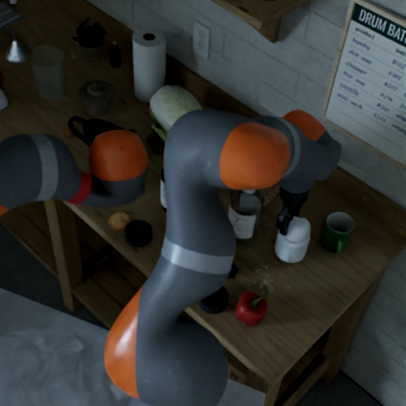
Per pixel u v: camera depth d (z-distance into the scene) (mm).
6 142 1217
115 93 2127
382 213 1873
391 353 2244
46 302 2662
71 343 1624
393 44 1557
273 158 1077
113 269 2566
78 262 2423
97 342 1630
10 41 2390
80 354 1606
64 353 1605
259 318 1590
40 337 1631
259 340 1612
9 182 1172
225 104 2136
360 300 2057
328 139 1439
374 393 2449
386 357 2272
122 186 1349
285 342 1613
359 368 2439
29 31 2440
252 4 1586
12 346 1610
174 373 1129
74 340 1630
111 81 2271
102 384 1556
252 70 1983
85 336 1639
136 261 1757
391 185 1817
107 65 2331
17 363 1581
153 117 2074
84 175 1297
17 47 2292
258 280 1734
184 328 1173
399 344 2184
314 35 1732
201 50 2093
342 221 1811
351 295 1720
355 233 1866
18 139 1222
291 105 1939
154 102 2040
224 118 1099
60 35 2436
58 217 2164
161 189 1824
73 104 2175
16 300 1699
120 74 2301
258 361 1573
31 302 1697
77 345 1621
